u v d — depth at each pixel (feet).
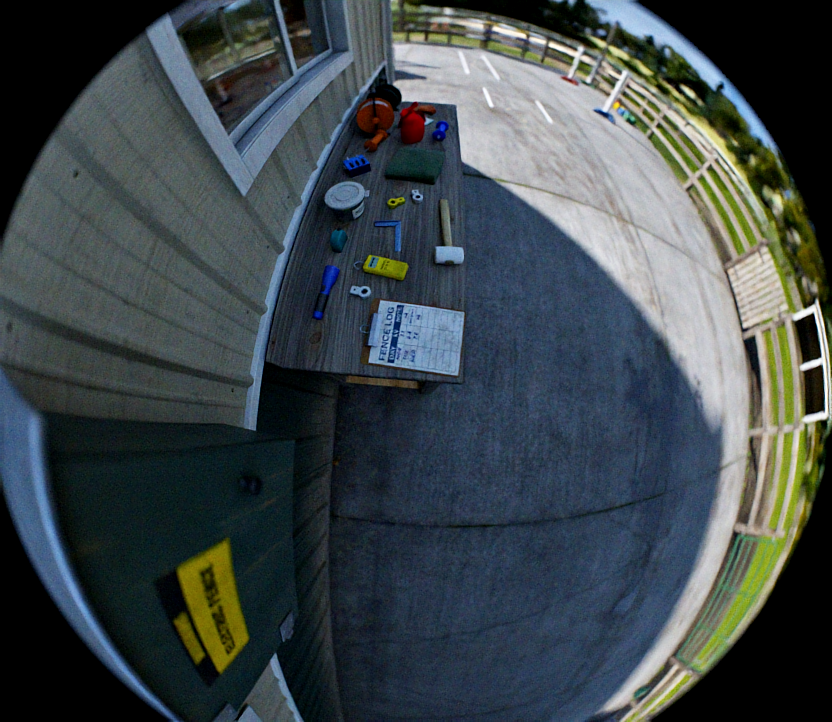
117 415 0.778
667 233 6.729
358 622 4.284
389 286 2.832
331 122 2.831
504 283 5.930
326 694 2.661
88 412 0.567
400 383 4.718
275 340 2.400
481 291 5.879
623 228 6.537
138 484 0.439
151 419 1.053
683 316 5.918
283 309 2.496
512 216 6.379
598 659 3.334
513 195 6.568
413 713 3.130
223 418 1.845
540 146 7.310
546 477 5.048
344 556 4.700
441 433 5.262
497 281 5.938
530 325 5.726
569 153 7.346
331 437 5.029
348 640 4.117
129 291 0.818
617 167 7.466
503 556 4.687
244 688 0.396
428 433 5.262
